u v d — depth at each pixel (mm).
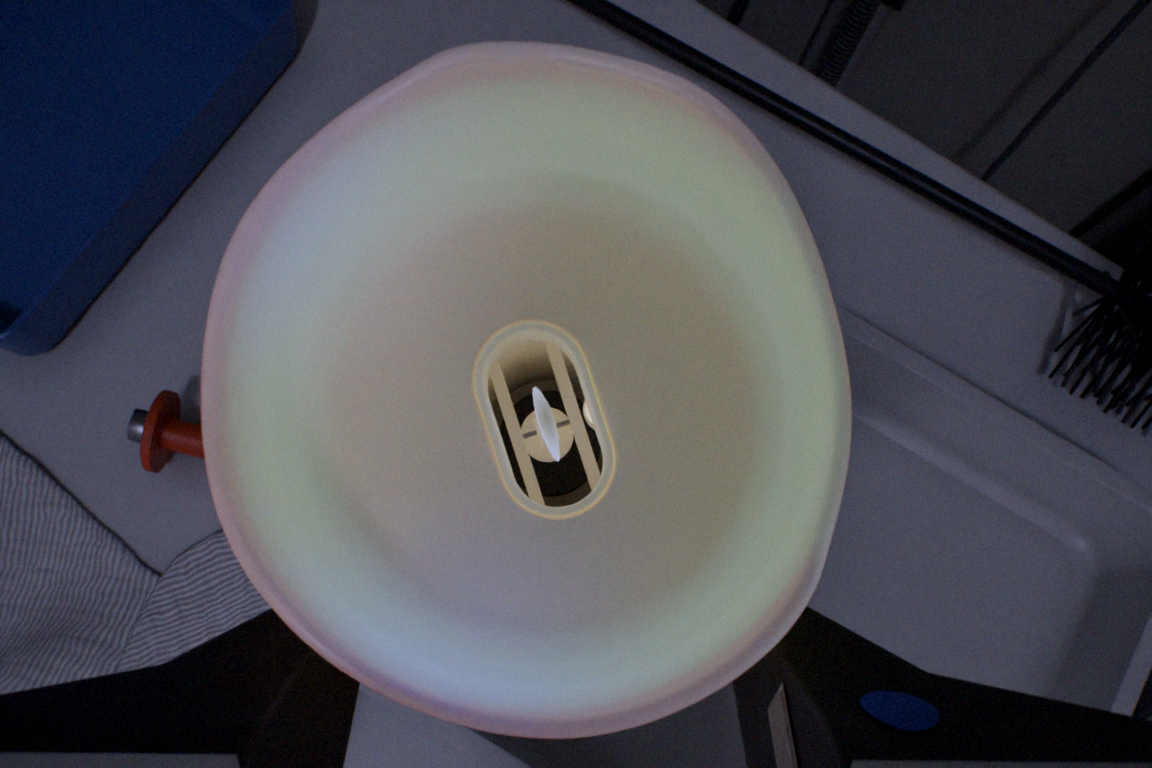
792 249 95
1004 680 357
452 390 111
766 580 99
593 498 110
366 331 111
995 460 359
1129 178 923
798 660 102
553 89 92
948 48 912
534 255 111
